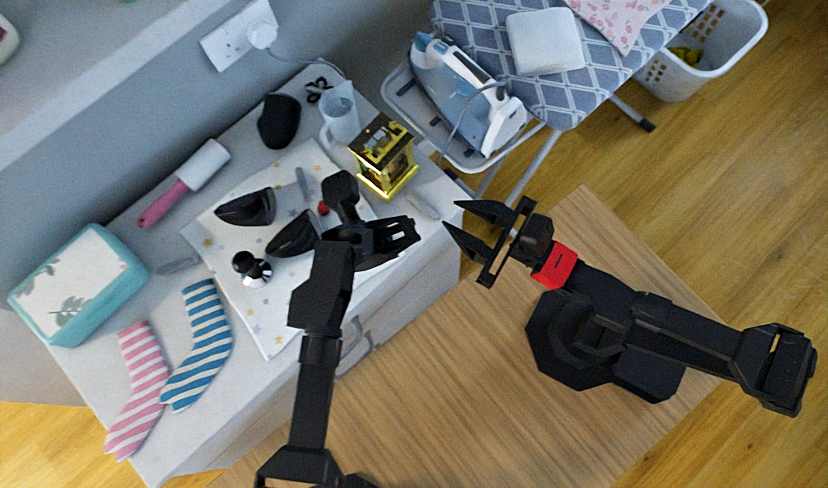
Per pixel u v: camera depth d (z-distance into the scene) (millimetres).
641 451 1035
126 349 1023
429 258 1234
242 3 987
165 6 665
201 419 989
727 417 1764
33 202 971
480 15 1188
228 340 1023
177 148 1128
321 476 638
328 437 1066
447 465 1042
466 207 868
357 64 1365
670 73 1942
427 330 1120
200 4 684
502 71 1144
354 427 1070
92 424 1839
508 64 1149
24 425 1847
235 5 979
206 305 1041
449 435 1058
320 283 684
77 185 1013
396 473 1042
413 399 1081
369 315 1215
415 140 1926
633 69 1140
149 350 1020
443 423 1065
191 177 1082
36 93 636
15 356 1373
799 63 2134
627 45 1144
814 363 757
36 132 650
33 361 1438
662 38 1154
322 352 670
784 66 2133
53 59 649
